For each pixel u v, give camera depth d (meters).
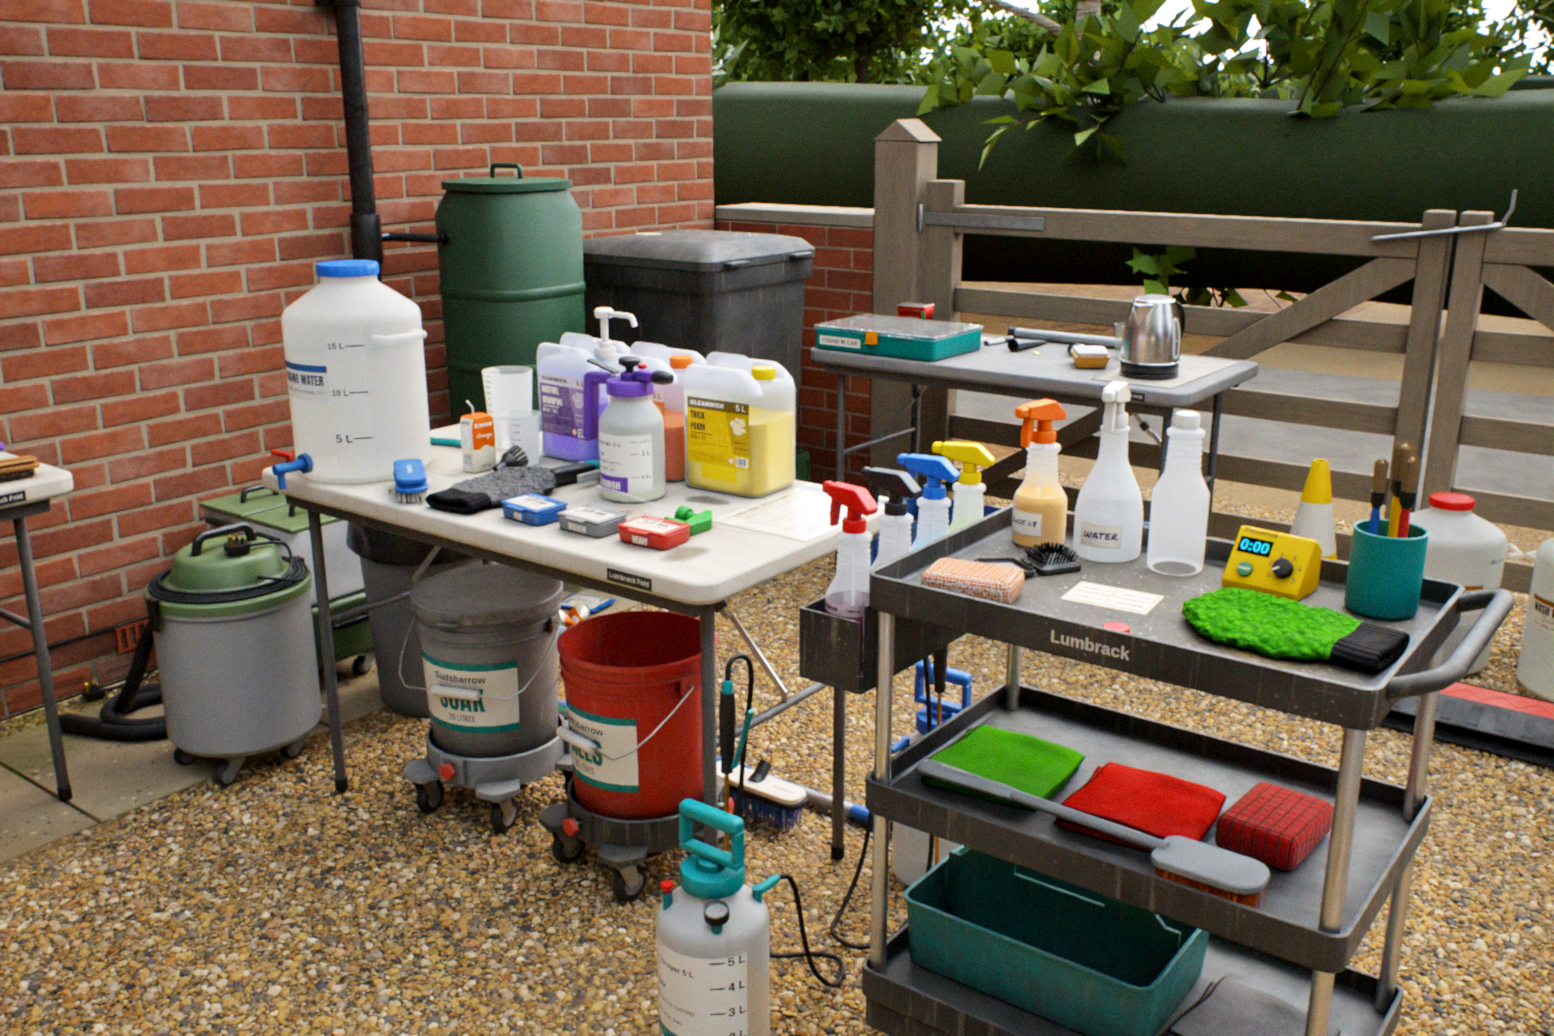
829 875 2.727
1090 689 3.605
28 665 3.461
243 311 3.764
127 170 3.447
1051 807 1.863
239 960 2.464
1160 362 3.728
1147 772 2.037
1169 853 1.761
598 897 2.648
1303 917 1.713
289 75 3.752
